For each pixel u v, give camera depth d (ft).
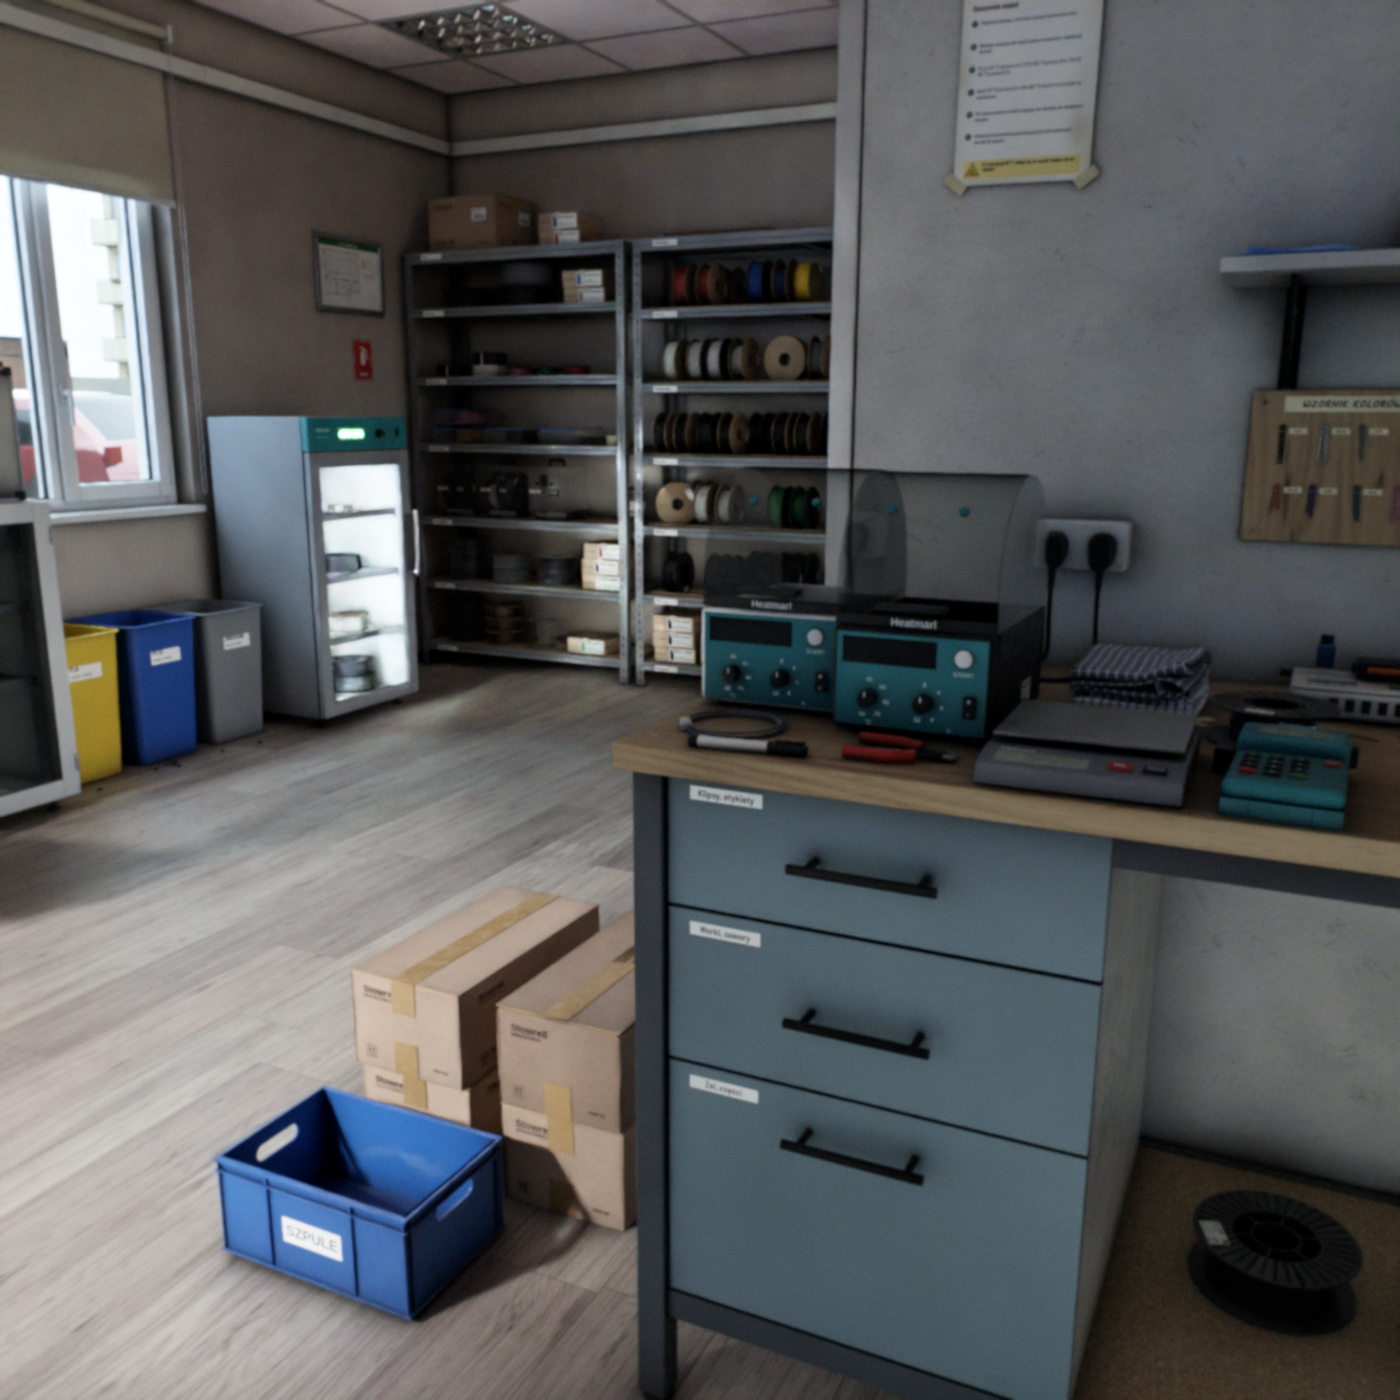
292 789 14.411
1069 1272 4.544
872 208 6.210
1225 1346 5.046
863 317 6.338
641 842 4.925
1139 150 5.652
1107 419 5.938
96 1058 8.394
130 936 10.351
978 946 4.442
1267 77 5.385
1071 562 6.005
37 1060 8.365
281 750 16.076
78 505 15.846
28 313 15.074
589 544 20.027
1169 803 3.988
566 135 20.018
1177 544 5.916
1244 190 5.507
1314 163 5.374
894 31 5.999
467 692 19.460
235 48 16.930
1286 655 5.810
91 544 15.711
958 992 4.510
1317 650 5.386
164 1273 6.299
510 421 21.680
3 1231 6.618
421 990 6.896
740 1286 5.195
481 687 19.820
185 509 16.815
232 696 16.442
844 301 6.353
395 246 20.163
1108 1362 4.959
